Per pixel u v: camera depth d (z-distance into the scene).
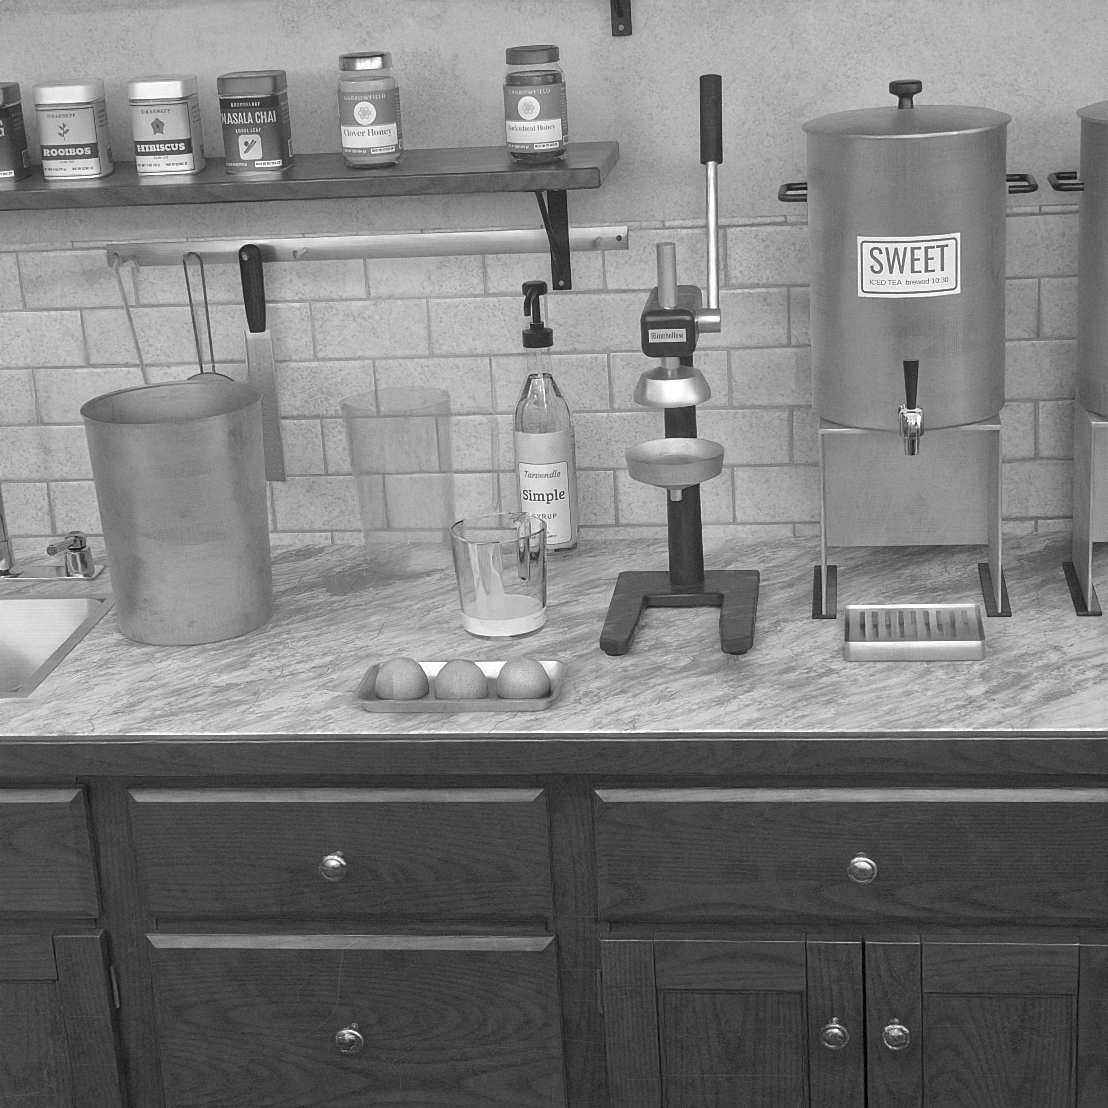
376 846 2.310
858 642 2.355
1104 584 2.556
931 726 2.185
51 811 2.346
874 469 2.616
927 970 2.275
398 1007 2.368
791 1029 2.326
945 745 2.162
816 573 2.636
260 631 2.571
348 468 2.857
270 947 2.365
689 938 2.302
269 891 2.343
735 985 2.309
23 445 2.905
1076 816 2.200
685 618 2.528
